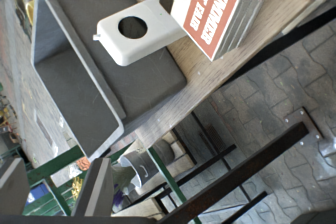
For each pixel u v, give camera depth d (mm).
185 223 1531
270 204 2380
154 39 616
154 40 616
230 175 1629
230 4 475
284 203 2252
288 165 2056
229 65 632
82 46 694
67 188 3282
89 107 1065
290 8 476
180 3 557
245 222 2760
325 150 1777
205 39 551
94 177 181
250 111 2105
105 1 742
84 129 1049
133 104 708
